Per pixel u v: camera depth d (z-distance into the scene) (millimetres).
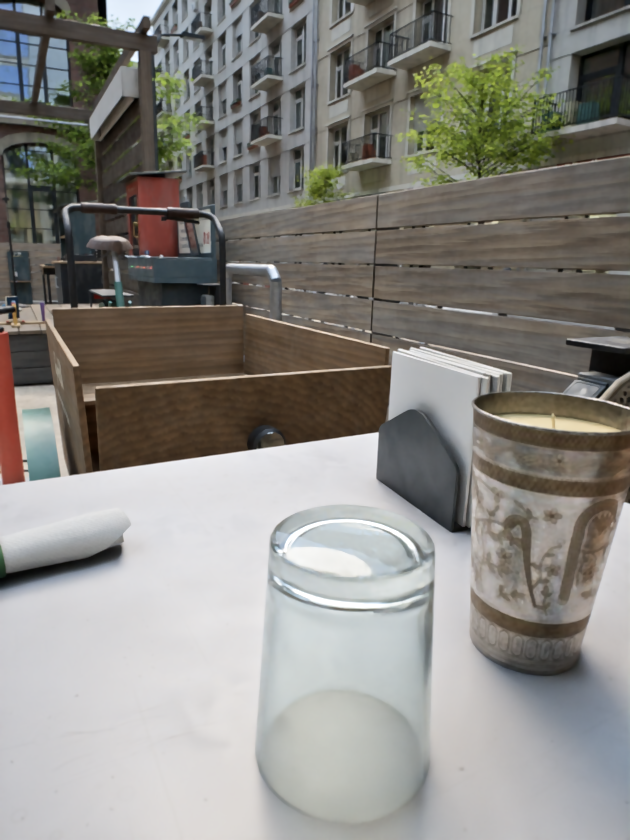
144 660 288
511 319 1591
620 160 1259
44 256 10279
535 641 276
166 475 537
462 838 200
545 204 1450
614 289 1306
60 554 364
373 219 2134
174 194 3787
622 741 243
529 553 263
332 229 2408
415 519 456
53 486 504
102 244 2404
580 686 276
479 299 1693
